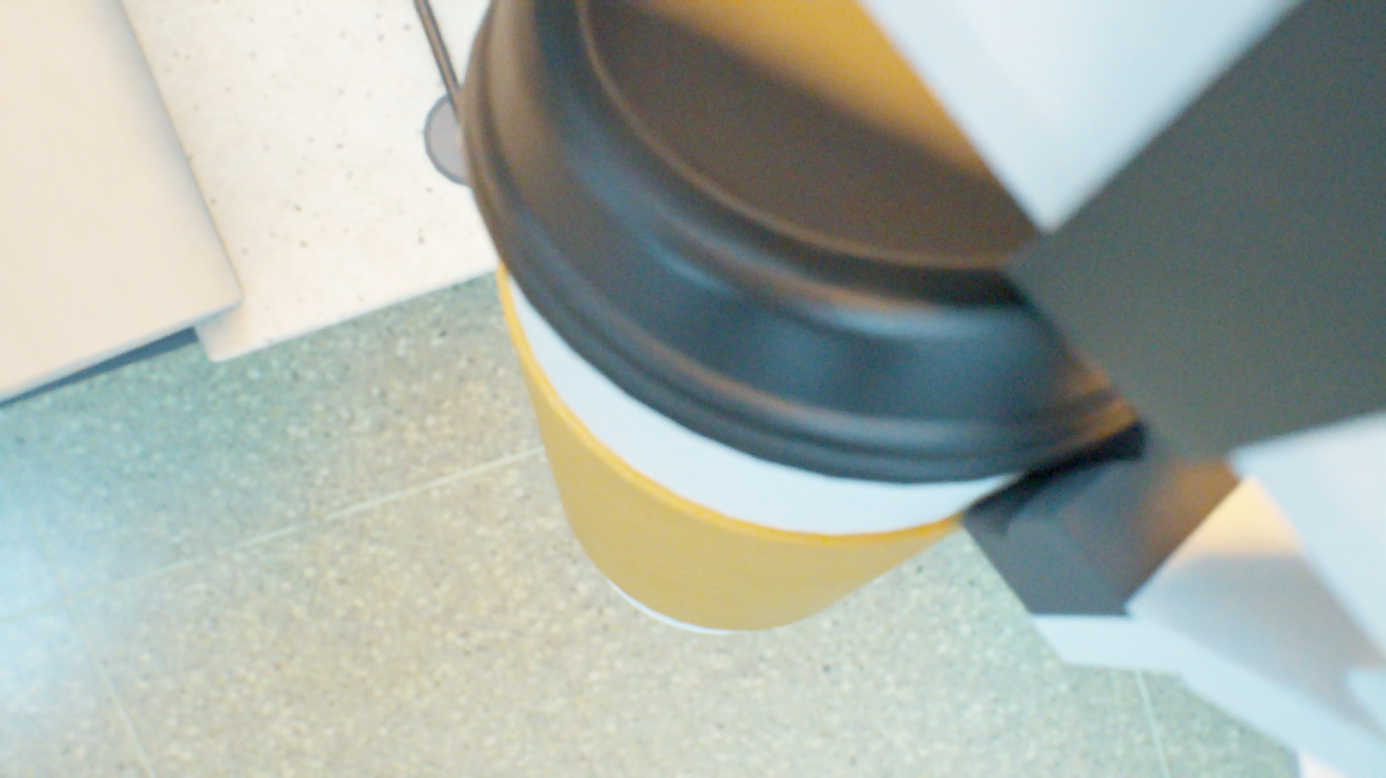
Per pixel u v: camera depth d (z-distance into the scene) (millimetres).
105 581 1269
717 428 79
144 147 409
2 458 1242
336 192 444
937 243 74
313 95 437
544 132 77
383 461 1238
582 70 77
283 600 1271
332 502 1248
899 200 76
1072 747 1297
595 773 1309
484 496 1245
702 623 147
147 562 1264
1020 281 53
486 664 1284
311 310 454
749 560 108
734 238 71
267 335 456
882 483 80
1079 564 84
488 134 85
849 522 95
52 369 316
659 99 79
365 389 1222
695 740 1300
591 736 1300
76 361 328
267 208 446
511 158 82
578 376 91
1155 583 82
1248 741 1293
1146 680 1280
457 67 434
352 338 1211
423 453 1236
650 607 149
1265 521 82
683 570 121
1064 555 84
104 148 382
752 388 76
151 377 1222
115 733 1306
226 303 433
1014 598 1262
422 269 450
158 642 1283
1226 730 1291
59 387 754
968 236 75
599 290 78
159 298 385
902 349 71
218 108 438
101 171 375
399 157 441
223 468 1241
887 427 77
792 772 1307
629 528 116
